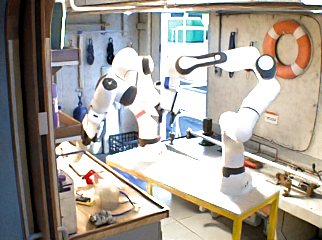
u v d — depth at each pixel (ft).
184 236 10.848
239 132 5.799
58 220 3.975
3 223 5.059
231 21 12.427
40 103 3.287
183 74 6.234
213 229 11.223
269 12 10.931
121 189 6.673
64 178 4.991
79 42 15.714
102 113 5.464
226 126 6.100
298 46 10.081
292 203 8.429
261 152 11.412
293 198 8.772
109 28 16.477
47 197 3.507
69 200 5.057
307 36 9.901
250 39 11.849
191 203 12.881
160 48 16.059
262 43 11.464
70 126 4.824
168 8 5.617
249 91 12.198
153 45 16.482
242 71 12.337
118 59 6.139
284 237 9.620
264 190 6.424
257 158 9.865
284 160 11.248
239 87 12.550
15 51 3.368
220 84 13.300
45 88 3.291
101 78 5.537
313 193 8.820
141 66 6.649
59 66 4.813
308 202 8.550
